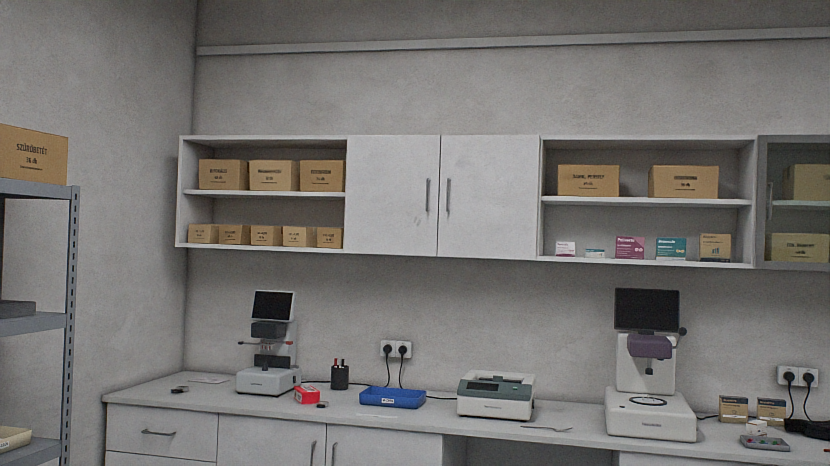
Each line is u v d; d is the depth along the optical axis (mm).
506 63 3235
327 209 3396
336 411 2814
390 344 3290
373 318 3352
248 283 3498
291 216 3436
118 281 3052
